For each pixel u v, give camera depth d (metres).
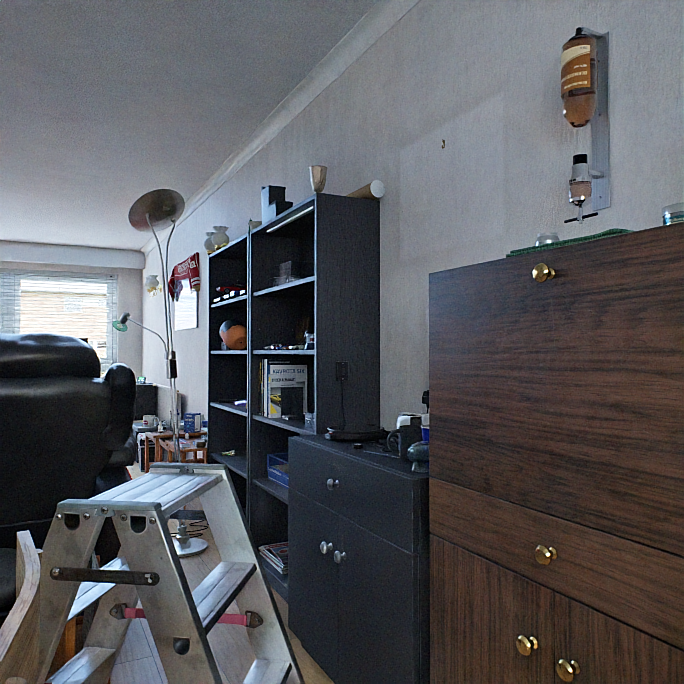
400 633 1.445
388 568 1.498
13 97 3.061
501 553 1.137
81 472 2.670
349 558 1.687
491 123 1.759
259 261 2.921
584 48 1.340
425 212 2.059
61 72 2.788
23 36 2.470
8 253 6.987
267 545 2.863
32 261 7.099
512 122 1.680
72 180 4.540
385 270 2.295
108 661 1.529
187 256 5.450
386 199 2.294
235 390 3.693
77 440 2.607
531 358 1.073
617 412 0.911
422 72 2.083
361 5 2.250
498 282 1.152
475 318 1.212
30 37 2.478
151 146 3.791
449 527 1.283
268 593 1.478
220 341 3.655
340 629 1.733
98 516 1.126
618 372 0.910
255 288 2.909
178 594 1.101
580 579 0.970
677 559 0.823
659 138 1.278
